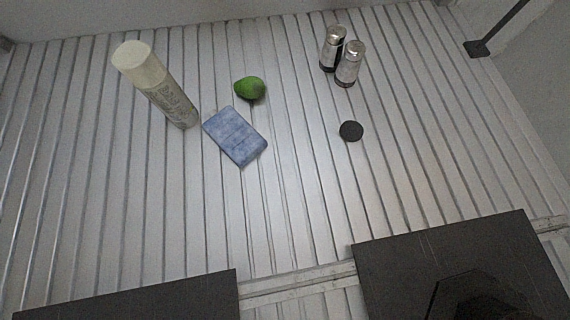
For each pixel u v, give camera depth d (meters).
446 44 0.652
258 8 0.644
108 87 0.564
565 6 0.888
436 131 0.548
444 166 0.516
